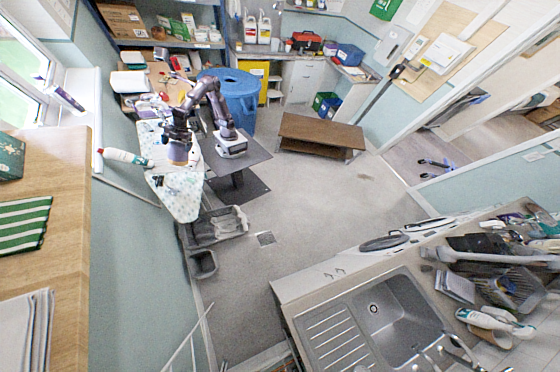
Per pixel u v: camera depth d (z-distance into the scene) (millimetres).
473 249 975
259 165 2288
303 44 2306
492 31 1343
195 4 1846
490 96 2627
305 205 2075
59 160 417
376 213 2179
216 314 1401
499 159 1561
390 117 2314
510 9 1252
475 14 1386
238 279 1556
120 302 671
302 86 2744
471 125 2913
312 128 2208
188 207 961
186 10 1867
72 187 388
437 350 786
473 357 656
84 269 320
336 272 1115
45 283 296
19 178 380
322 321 781
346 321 798
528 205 1420
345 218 2068
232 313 1420
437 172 2797
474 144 3440
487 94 2647
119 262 744
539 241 1131
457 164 2997
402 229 1986
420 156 2950
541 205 1440
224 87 1698
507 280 968
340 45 2255
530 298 885
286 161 2402
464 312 863
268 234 1813
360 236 1974
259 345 1343
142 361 665
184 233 1480
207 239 1657
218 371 1227
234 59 2112
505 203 1558
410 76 1931
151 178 1018
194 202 982
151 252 1009
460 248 1036
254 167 2257
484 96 2471
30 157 410
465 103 2725
